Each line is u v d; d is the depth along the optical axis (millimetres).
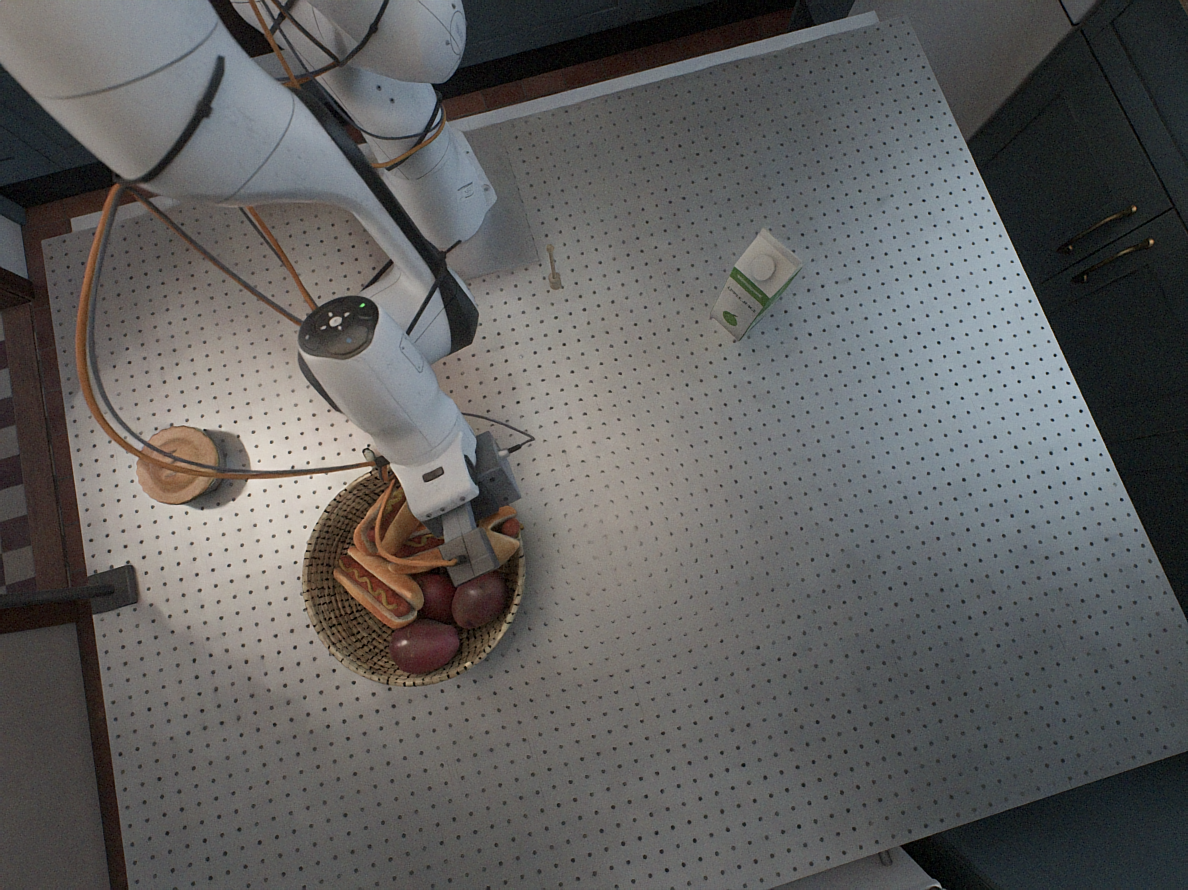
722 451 791
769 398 804
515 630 750
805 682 738
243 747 726
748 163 869
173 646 748
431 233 809
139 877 700
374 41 486
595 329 823
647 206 857
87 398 348
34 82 255
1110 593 756
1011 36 1063
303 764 722
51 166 1532
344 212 857
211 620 753
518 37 1567
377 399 412
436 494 463
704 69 898
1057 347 816
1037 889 726
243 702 735
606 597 757
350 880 699
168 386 810
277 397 806
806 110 885
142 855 704
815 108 886
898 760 721
